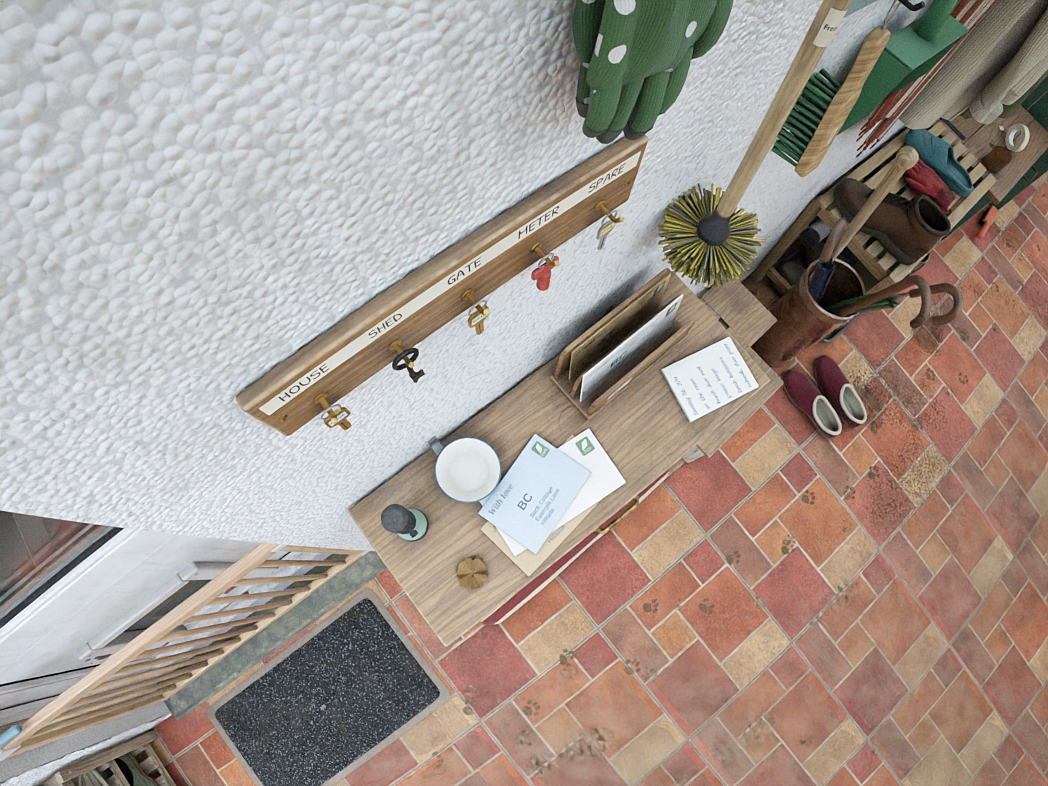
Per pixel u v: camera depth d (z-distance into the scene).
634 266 0.892
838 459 1.843
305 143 0.278
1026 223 2.151
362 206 0.352
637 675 1.654
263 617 1.498
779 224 1.524
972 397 1.914
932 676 1.640
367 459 0.799
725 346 1.012
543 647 1.673
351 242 0.375
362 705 1.608
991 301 2.030
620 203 0.582
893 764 1.562
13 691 0.941
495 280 0.538
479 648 1.670
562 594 1.717
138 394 0.345
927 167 1.513
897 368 1.938
